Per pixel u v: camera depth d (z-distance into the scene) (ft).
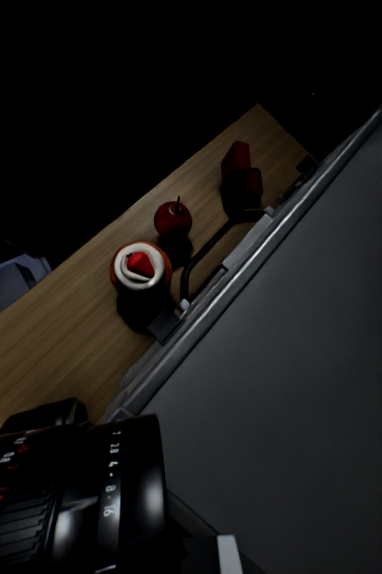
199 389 0.460
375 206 0.645
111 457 0.210
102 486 0.188
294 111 4.930
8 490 0.177
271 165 1.305
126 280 0.827
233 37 4.938
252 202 1.236
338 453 0.497
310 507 0.465
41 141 3.688
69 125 3.832
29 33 3.971
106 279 1.010
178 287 1.071
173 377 0.454
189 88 4.467
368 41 2.181
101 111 3.996
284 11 5.417
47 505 0.173
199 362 0.470
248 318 0.508
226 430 0.457
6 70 3.772
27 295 0.935
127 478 0.194
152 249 0.858
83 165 3.762
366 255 0.608
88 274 0.998
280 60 5.109
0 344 0.887
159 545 0.167
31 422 0.719
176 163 4.123
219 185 1.212
